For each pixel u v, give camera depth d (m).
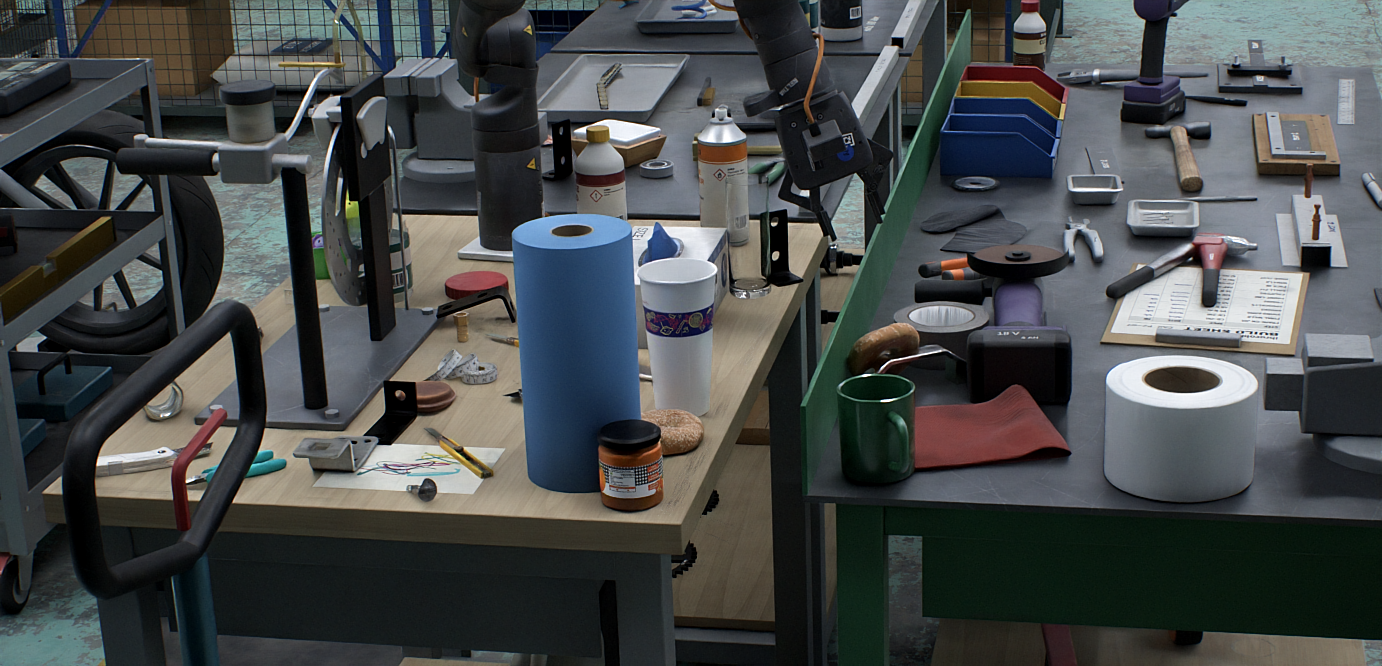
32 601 4.272
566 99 4.043
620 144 3.593
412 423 2.614
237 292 5.980
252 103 2.522
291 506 2.406
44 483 4.205
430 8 7.728
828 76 2.764
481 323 2.934
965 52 4.112
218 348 2.877
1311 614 2.420
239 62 7.527
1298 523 2.297
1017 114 3.572
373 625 2.539
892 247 3.075
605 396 2.380
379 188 2.824
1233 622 2.440
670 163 3.572
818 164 2.775
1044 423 2.500
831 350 2.525
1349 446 2.409
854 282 2.724
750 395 2.704
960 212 3.279
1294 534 2.339
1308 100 3.883
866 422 2.378
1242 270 3.024
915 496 2.374
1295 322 2.828
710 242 2.944
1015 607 2.481
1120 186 3.339
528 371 2.392
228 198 6.833
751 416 4.400
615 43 4.482
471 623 2.515
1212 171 3.489
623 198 3.199
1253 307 2.884
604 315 2.352
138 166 2.569
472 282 3.043
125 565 1.811
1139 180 3.455
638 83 4.139
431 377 2.706
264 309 3.016
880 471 2.396
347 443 2.454
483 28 2.994
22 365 4.888
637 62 4.268
